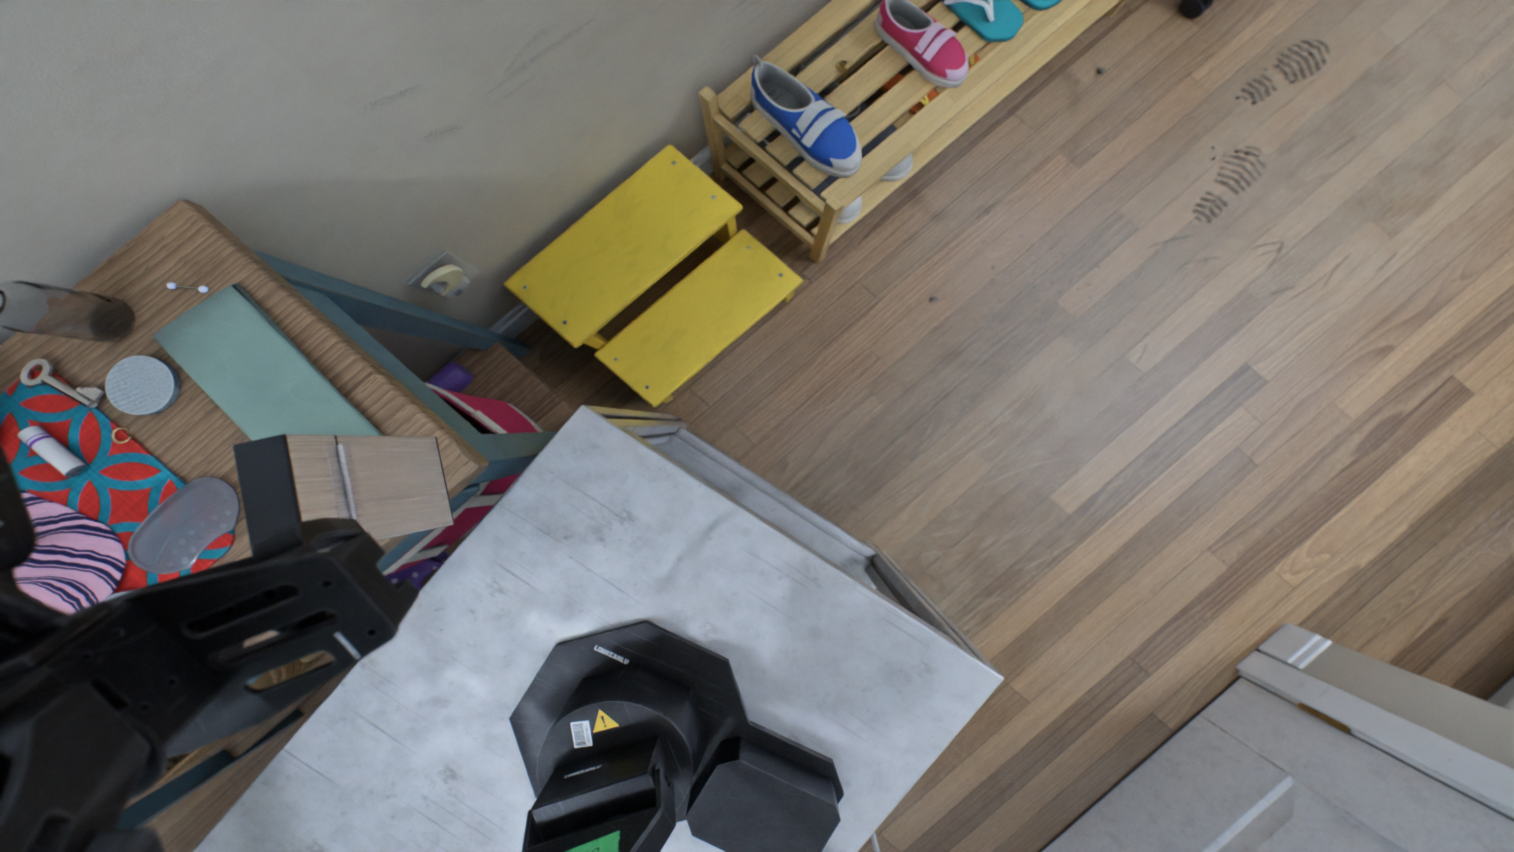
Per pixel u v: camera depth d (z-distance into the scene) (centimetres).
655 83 92.0
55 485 51.8
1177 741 125.8
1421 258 131.2
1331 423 130.3
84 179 48.4
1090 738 128.7
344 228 72.0
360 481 35.3
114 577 51.1
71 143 45.7
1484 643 129.2
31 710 17.2
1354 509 129.9
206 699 22.7
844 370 130.5
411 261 86.2
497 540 64.2
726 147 123.1
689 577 64.1
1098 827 122.4
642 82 89.5
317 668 23.9
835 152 97.7
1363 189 131.5
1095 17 123.8
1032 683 129.0
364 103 60.1
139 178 51.2
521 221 97.7
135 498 51.8
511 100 73.9
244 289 52.6
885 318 130.8
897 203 131.4
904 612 64.6
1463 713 95.5
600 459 64.4
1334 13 132.4
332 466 33.6
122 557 51.4
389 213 75.2
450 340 99.4
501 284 110.2
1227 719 122.1
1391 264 131.1
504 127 76.9
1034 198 131.4
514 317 123.2
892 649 63.9
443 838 63.4
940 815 128.3
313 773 63.6
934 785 128.5
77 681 19.5
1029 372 130.5
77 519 51.4
